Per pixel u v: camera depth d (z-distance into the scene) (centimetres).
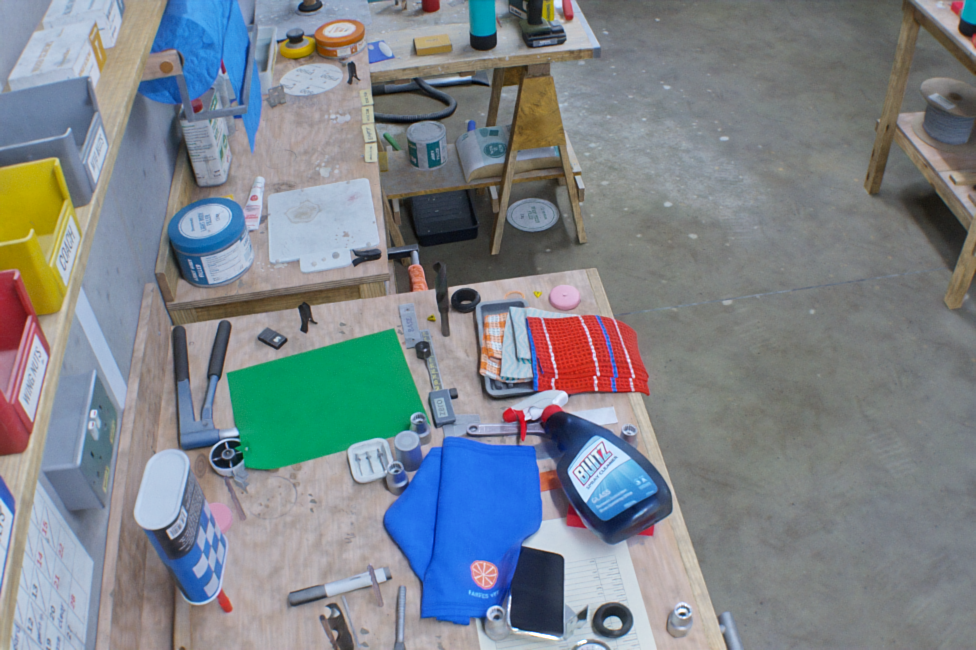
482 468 126.4
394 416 134.2
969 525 216.8
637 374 138.0
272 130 191.7
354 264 158.4
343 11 235.1
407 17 263.8
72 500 96.4
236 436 130.4
